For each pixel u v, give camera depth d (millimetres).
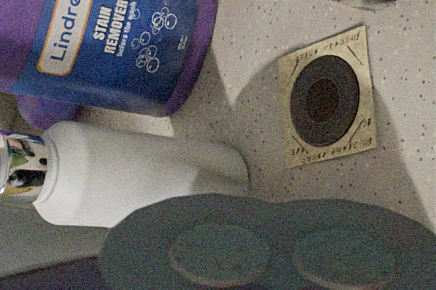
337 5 391
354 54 378
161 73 435
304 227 82
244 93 429
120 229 81
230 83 437
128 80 426
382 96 367
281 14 416
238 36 436
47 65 398
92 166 361
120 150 373
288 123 402
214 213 84
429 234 82
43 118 512
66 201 361
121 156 372
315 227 82
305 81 397
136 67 425
